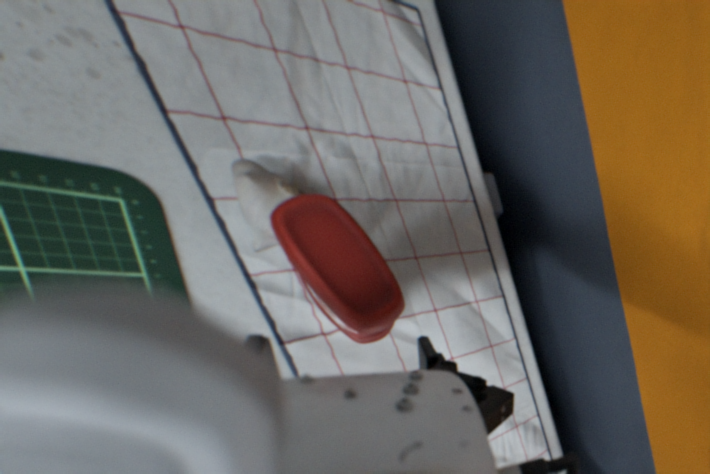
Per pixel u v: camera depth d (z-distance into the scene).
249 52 0.274
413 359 0.373
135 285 0.238
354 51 0.324
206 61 0.258
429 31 0.371
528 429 0.488
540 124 0.422
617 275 0.410
